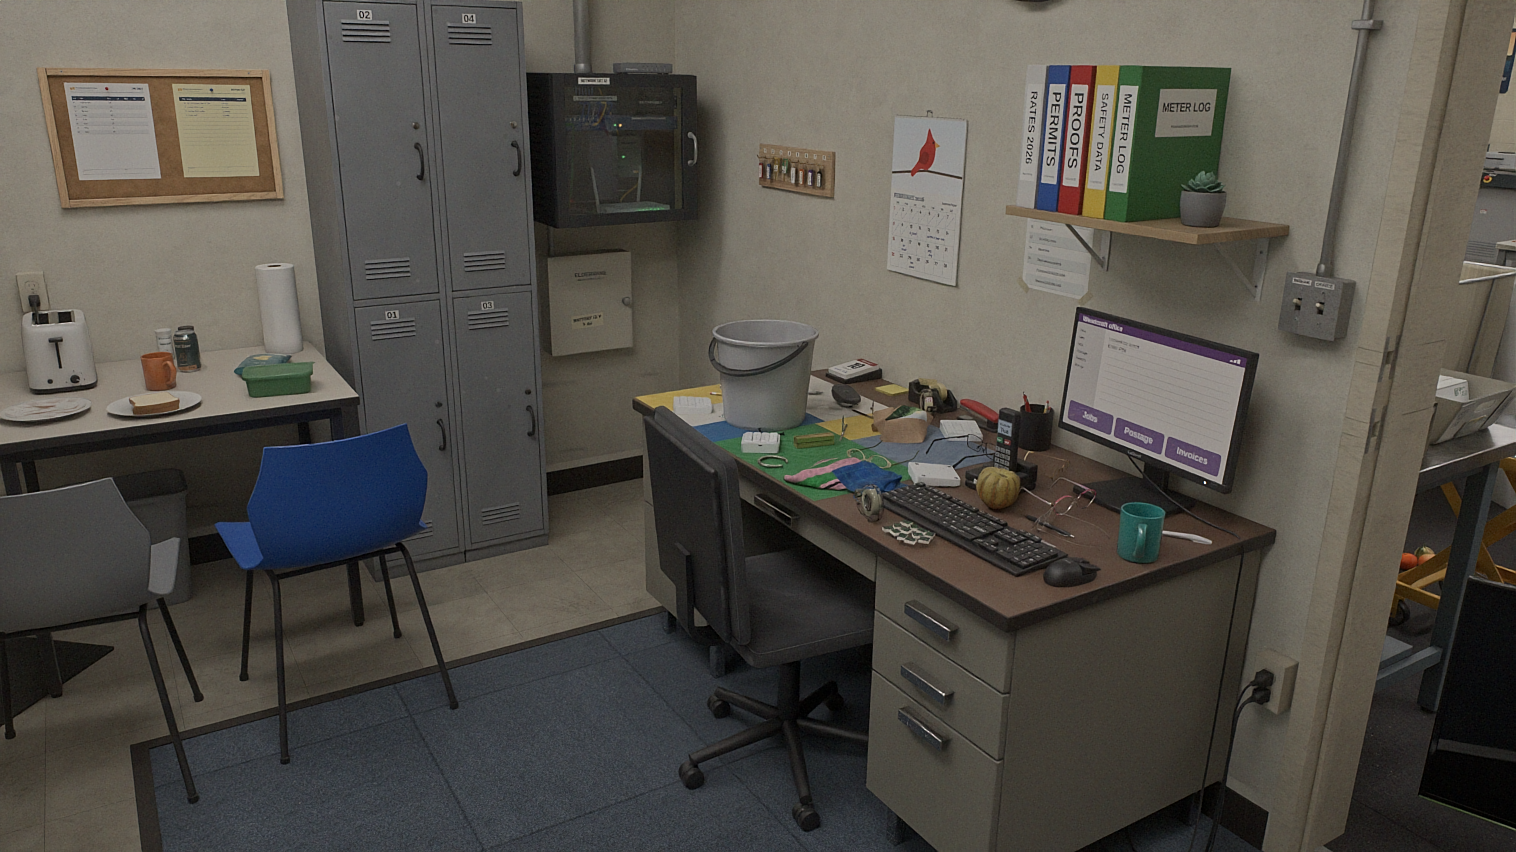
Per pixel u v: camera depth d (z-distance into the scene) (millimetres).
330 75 3142
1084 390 2497
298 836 2431
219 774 2640
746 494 2672
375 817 2496
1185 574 2165
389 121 3257
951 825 2159
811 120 3473
